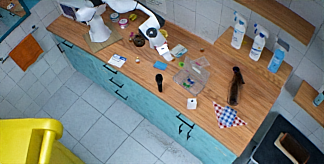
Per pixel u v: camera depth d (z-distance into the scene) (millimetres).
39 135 1424
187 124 1743
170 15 1729
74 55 2387
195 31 1703
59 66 2679
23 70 2201
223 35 1365
